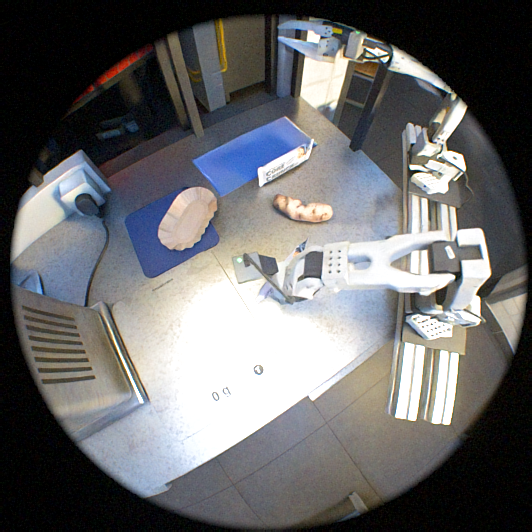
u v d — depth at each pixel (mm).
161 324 386
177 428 334
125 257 478
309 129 601
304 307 447
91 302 446
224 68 1531
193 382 357
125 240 491
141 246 482
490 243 1500
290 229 501
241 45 1466
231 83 1714
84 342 313
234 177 542
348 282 246
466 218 1563
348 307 448
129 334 379
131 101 1071
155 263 470
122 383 344
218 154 565
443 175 459
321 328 435
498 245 1497
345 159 567
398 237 232
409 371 371
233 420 383
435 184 470
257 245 489
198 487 1036
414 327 383
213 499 1016
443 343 380
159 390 352
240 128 600
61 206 477
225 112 718
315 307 447
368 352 468
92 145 1386
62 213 493
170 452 362
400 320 424
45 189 416
